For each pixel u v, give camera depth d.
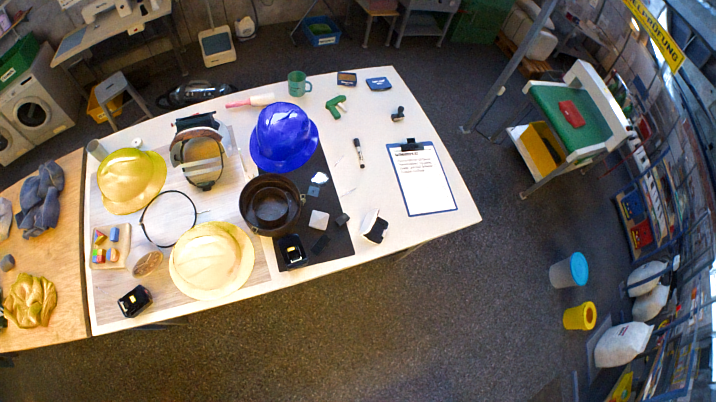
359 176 1.048
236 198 1.016
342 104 1.166
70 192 1.033
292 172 1.048
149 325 1.447
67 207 1.009
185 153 1.082
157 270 0.928
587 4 1.909
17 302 0.798
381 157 1.077
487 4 2.111
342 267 0.937
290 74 1.113
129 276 0.919
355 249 0.957
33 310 0.776
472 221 0.993
